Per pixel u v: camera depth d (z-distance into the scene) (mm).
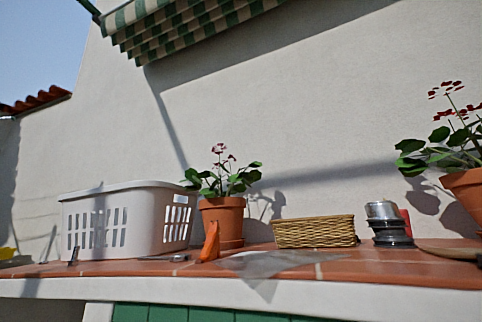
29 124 2087
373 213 529
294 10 1207
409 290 262
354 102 898
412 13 928
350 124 874
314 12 1144
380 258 376
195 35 1338
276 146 975
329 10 1109
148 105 1461
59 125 1861
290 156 932
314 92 988
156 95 1462
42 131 1942
